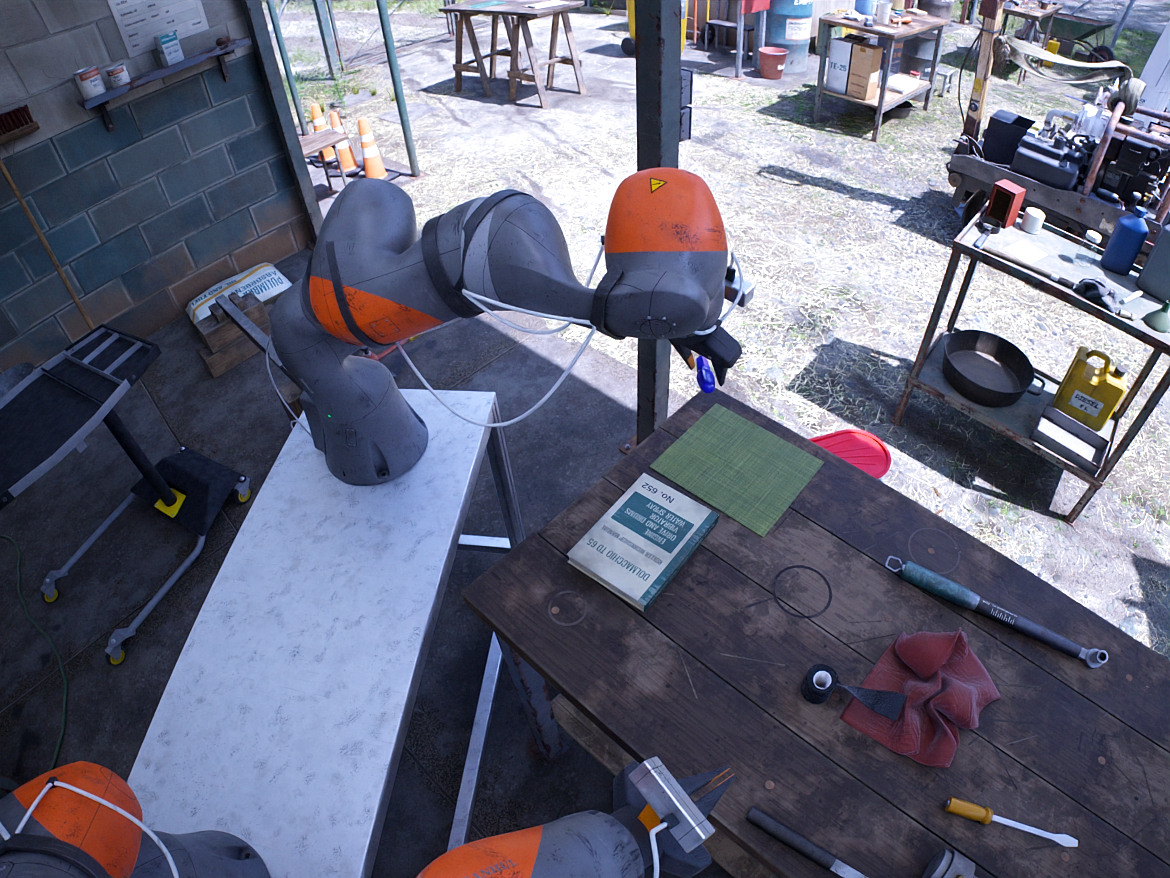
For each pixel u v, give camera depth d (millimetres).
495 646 1749
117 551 2188
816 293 3052
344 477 1362
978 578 1000
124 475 2465
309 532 1284
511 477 1760
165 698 1030
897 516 1102
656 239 615
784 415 2494
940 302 2005
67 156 2423
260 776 938
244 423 2636
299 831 878
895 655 921
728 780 664
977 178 3047
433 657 1878
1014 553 1980
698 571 1057
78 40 2208
